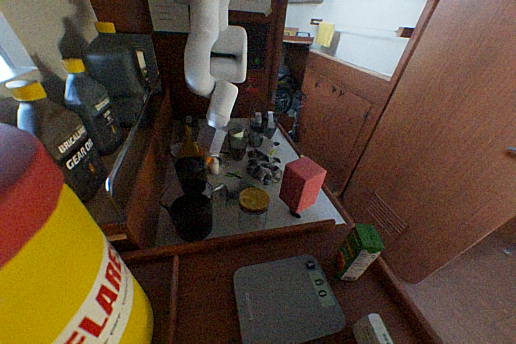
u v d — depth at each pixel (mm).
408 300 340
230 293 354
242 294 338
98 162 456
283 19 922
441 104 1022
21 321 118
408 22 1227
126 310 223
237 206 632
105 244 203
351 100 1727
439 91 1026
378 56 1452
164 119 798
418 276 1227
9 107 393
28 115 322
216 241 401
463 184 966
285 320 313
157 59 917
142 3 791
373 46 1485
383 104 1371
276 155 877
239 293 339
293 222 599
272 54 1010
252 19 873
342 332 321
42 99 332
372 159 1482
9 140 143
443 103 1014
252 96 1127
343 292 369
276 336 297
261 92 1125
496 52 818
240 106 1148
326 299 340
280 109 2979
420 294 1296
